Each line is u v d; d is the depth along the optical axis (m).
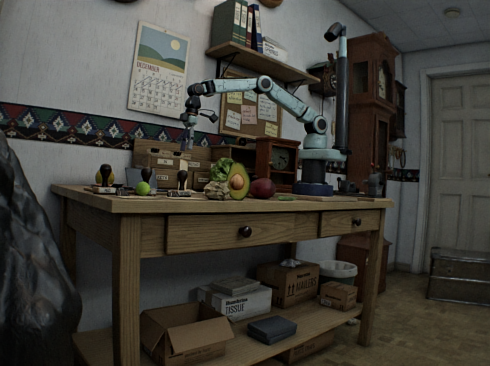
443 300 2.227
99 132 1.295
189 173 1.396
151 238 0.784
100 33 1.268
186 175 0.974
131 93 1.372
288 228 1.089
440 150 3.068
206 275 1.674
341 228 1.309
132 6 1.352
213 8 1.645
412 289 2.564
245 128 1.805
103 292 1.316
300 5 2.119
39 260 0.490
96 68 1.269
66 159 1.210
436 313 1.994
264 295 1.542
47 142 1.157
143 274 1.441
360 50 2.391
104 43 1.283
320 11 2.274
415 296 2.378
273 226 1.040
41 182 1.147
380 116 2.414
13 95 1.061
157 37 1.439
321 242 2.334
